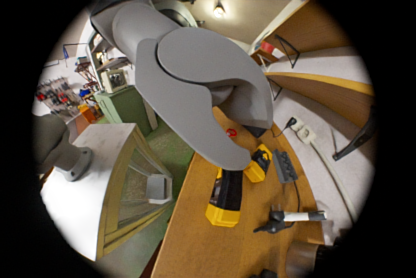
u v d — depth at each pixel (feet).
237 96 0.193
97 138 0.305
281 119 1.080
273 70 1.286
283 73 0.530
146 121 3.364
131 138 0.521
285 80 0.618
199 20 1.737
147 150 0.842
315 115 0.374
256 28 1.319
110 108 1.558
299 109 0.652
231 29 2.160
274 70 1.243
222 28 2.279
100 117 3.164
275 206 0.298
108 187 0.178
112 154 0.310
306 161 0.432
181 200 0.314
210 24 2.056
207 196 0.360
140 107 2.644
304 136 0.505
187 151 3.727
